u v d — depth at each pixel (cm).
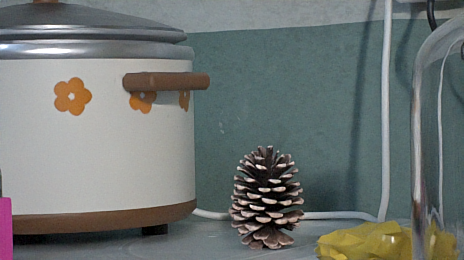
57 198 90.4
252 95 122.9
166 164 95.6
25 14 93.5
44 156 90.1
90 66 90.9
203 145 126.6
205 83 94.5
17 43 91.4
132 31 93.3
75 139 90.6
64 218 90.4
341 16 116.6
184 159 98.3
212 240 95.3
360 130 115.9
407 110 112.9
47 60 90.0
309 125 119.1
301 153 119.7
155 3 129.6
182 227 105.2
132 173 92.9
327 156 118.0
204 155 126.6
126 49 92.2
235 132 124.2
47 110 90.1
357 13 115.6
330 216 108.8
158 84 90.3
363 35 115.3
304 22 119.0
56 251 90.2
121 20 94.6
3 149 90.1
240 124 123.8
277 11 120.8
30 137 90.0
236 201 91.2
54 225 90.3
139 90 91.1
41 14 93.4
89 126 91.0
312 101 118.8
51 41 91.6
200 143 126.8
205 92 126.2
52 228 90.5
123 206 92.4
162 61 95.2
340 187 117.3
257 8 122.1
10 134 90.0
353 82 116.1
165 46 95.5
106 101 91.5
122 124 92.3
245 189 88.7
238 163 124.1
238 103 123.9
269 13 121.3
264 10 121.7
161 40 97.6
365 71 115.3
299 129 119.8
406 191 113.3
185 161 98.5
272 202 87.3
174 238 97.1
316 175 118.8
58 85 90.2
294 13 119.7
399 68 113.3
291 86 120.1
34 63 89.9
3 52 89.7
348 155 116.7
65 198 90.5
